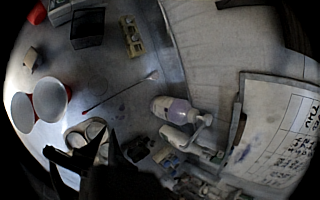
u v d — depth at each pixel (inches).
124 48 9.90
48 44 3.67
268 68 4.54
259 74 5.20
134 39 8.91
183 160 23.20
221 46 7.06
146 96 13.04
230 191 18.75
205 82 10.62
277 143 4.88
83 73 7.46
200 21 6.91
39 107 2.72
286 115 3.74
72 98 7.00
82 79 7.50
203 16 6.36
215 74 9.15
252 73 5.72
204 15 6.23
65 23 4.25
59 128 5.96
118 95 10.52
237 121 7.02
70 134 6.78
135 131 12.64
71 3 2.59
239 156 10.45
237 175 12.32
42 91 3.07
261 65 4.99
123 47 9.79
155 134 15.09
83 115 8.00
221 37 6.54
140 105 12.64
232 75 7.74
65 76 6.12
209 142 15.45
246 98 7.09
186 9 6.88
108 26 7.87
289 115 3.43
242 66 6.51
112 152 4.70
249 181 9.92
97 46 7.80
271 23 2.32
